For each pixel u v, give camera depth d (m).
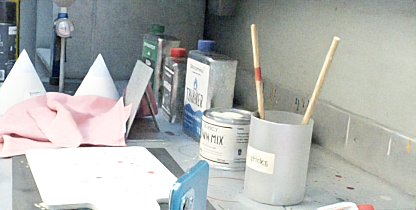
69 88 1.451
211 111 0.971
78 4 1.572
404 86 0.958
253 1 1.482
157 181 0.818
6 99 1.168
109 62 1.637
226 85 1.056
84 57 1.609
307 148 0.805
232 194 0.832
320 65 1.192
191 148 1.044
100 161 0.882
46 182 0.775
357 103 1.076
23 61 1.188
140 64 1.120
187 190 0.385
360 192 0.891
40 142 0.983
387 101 0.997
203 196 0.428
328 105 1.111
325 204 0.827
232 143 0.925
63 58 1.358
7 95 1.171
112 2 1.603
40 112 1.088
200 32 1.714
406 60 0.955
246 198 0.821
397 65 0.975
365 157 1.003
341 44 1.124
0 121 1.084
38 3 2.435
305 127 0.790
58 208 0.709
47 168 0.830
